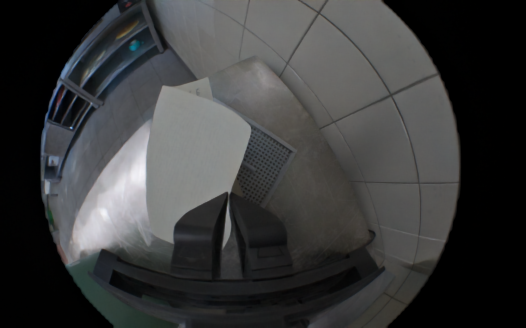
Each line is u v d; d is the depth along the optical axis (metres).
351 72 0.157
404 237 0.186
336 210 0.261
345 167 0.317
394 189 0.193
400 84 0.094
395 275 0.187
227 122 0.135
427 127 0.080
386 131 0.162
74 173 0.842
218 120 0.145
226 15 0.252
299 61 0.230
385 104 0.138
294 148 0.244
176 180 0.179
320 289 0.062
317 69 0.211
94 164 0.927
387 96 0.128
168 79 1.084
